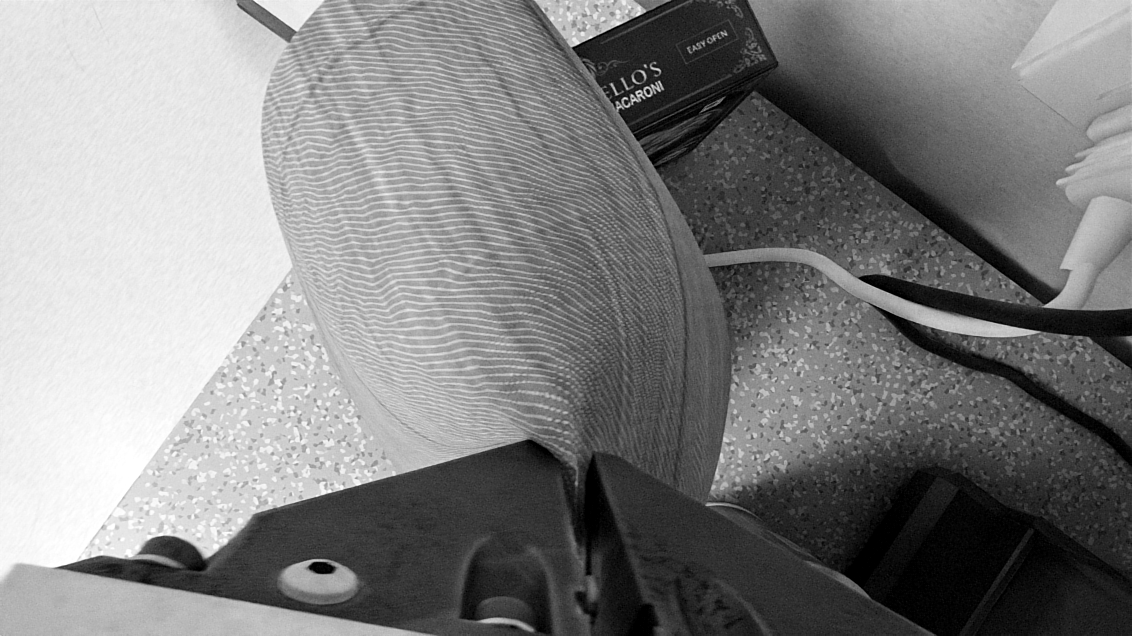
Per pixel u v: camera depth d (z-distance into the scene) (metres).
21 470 1.260
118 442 1.270
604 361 0.133
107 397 1.270
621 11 0.409
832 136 0.449
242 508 0.393
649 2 0.445
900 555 0.376
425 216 0.160
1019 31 0.292
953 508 0.375
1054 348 0.421
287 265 1.291
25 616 0.052
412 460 0.258
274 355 0.395
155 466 0.391
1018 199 0.388
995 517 0.376
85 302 1.270
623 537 0.089
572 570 0.078
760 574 0.087
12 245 1.264
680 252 0.179
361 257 0.173
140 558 0.062
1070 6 0.241
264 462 0.394
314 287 0.217
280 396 0.395
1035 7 0.277
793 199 0.413
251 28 1.293
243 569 0.064
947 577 0.374
